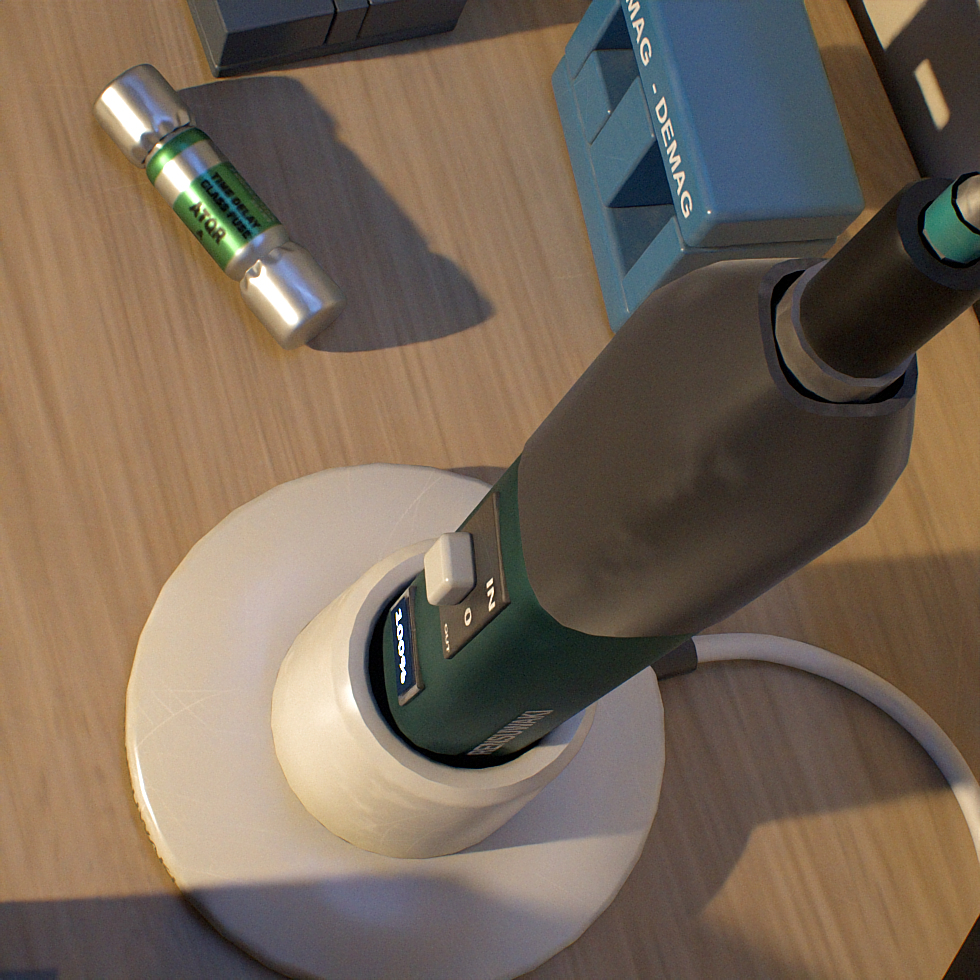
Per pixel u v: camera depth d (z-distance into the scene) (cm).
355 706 24.5
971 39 33.7
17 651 28.4
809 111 29.3
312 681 25.6
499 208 32.9
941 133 35.4
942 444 33.7
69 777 28.0
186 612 28.2
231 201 30.2
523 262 32.7
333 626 25.1
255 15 31.0
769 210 28.6
